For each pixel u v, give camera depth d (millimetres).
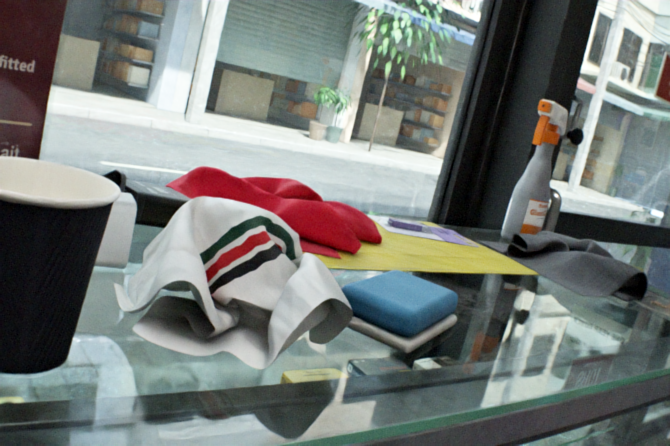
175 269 351
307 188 757
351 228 727
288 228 421
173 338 364
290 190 741
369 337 451
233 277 396
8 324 277
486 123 1296
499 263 814
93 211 283
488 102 1284
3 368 284
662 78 1474
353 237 674
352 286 463
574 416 463
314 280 378
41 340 288
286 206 676
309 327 390
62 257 278
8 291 272
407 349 436
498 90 1276
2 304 273
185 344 362
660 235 1707
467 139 1279
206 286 359
